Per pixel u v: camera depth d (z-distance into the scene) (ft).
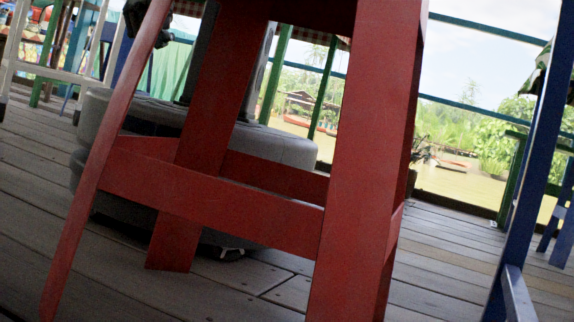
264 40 3.694
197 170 2.588
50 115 8.010
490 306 2.239
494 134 148.599
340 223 1.533
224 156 2.619
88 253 2.632
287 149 3.088
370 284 1.594
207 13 3.728
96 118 3.039
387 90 1.599
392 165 1.620
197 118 2.505
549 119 2.175
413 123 2.208
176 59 30.293
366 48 1.561
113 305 2.113
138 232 3.258
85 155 3.375
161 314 2.167
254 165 2.581
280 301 2.706
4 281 1.990
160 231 2.602
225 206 1.576
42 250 2.470
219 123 2.559
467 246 5.901
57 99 11.302
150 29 1.739
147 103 2.941
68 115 8.694
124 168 1.660
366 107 1.564
